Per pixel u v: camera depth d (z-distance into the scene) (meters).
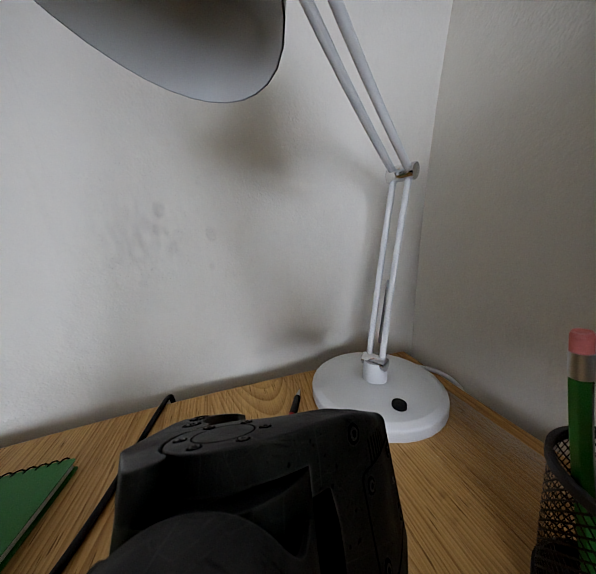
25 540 0.237
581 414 0.138
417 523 0.219
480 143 0.367
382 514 0.121
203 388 0.437
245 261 0.402
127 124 0.326
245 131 0.359
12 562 0.225
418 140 0.430
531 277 0.329
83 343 0.372
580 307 0.295
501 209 0.350
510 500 0.236
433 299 0.469
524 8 0.322
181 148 0.344
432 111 0.425
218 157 0.358
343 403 0.320
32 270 0.337
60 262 0.342
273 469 0.091
